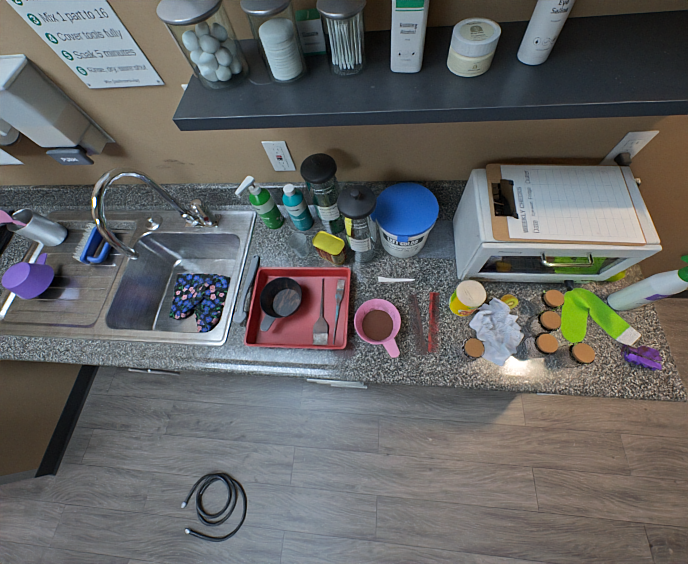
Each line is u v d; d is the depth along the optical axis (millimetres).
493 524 1346
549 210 670
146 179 846
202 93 523
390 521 1384
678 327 1618
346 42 486
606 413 1484
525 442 1464
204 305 1114
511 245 650
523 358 781
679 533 1278
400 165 874
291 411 1619
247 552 1385
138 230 1074
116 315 979
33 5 549
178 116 503
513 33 513
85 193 1074
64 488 1564
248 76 531
